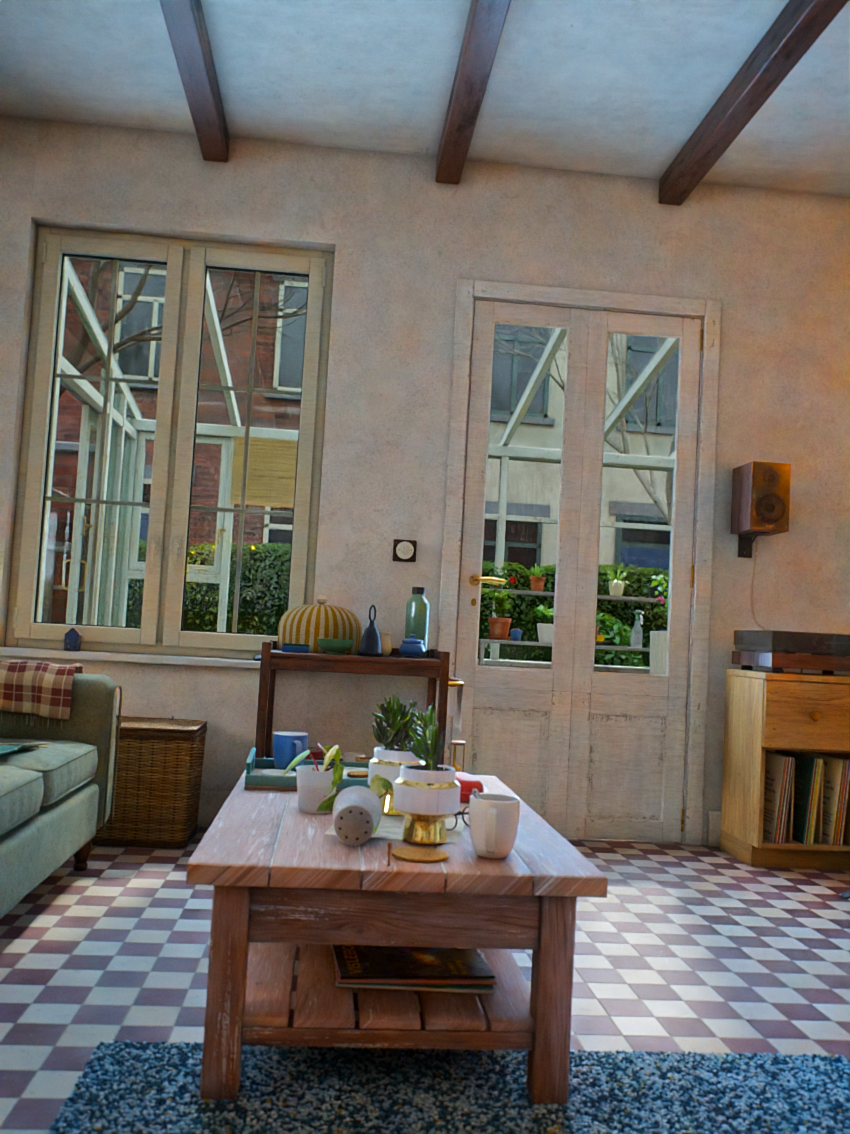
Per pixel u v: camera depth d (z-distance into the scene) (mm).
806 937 2753
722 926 2816
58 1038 1830
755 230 4130
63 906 2657
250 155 3957
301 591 3943
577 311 4045
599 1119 1614
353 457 3927
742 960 2516
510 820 1735
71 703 2987
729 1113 1665
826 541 4084
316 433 4005
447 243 4009
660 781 3976
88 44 3366
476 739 3918
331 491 3912
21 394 3876
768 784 3698
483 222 4028
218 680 3833
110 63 3474
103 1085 1641
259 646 3916
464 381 3968
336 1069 1746
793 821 3689
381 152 4006
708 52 3218
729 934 2741
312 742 3852
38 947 2321
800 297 4132
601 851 3742
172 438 3952
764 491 3835
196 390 3970
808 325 4128
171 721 3653
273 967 1879
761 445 4081
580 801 3935
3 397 3819
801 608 4058
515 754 3924
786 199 4150
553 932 1676
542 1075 1661
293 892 1650
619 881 3284
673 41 3169
